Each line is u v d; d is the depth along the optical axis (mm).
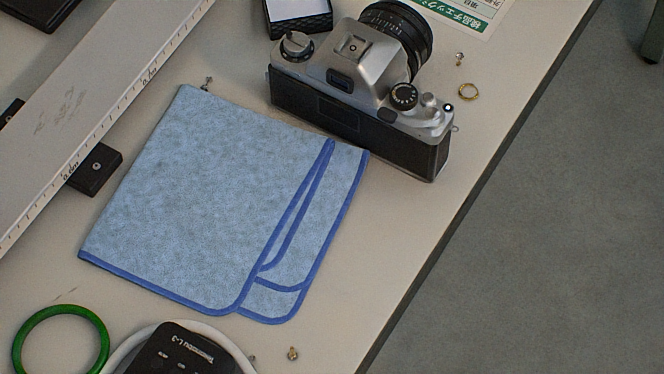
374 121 930
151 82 1012
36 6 1032
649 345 1738
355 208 951
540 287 1784
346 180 958
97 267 929
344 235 940
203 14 1027
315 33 1034
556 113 1933
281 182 954
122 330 903
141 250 929
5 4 1036
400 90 917
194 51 1027
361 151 963
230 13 1047
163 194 950
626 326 1753
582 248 1815
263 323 904
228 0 1054
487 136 982
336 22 1041
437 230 941
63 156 942
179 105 988
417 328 1755
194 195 949
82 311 902
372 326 902
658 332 1748
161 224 937
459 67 1016
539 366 1724
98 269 928
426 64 1018
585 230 1829
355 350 893
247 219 938
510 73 1012
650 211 1844
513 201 1855
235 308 906
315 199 951
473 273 1797
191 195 949
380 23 953
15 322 908
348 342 896
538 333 1749
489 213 1846
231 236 931
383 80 914
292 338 898
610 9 2032
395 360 1731
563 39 1029
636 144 1903
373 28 952
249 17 1044
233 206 944
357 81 909
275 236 930
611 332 1748
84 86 974
